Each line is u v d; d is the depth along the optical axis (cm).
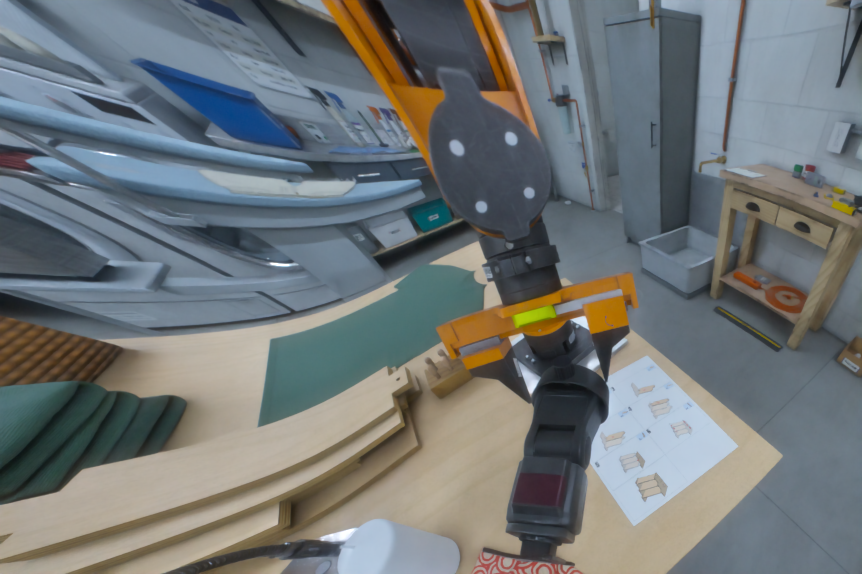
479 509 38.6
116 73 187.4
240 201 114.5
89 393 53.0
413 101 11.6
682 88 142.9
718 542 119.7
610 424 46.6
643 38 126.1
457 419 47.0
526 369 51.8
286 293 208.4
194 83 171.4
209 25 188.7
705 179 190.1
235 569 32.6
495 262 18.5
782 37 110.3
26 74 153.9
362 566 22.1
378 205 136.4
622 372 52.7
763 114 132.7
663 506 39.6
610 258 247.1
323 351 69.1
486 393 50.1
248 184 121.5
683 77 138.9
